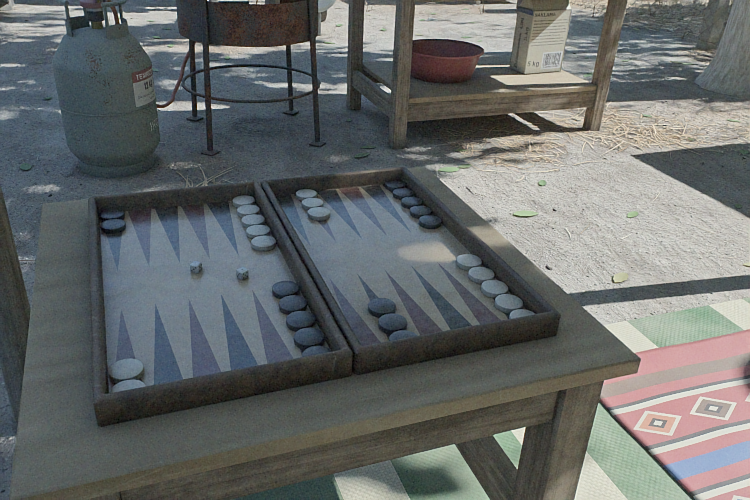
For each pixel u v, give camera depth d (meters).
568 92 2.849
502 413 0.738
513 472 0.957
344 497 1.184
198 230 0.928
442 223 0.977
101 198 0.952
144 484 0.578
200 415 0.627
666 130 3.012
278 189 1.035
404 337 0.721
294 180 1.038
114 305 0.764
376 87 2.803
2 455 1.242
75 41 2.141
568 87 2.838
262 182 1.022
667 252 2.023
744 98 3.530
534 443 0.816
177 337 0.717
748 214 2.286
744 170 2.643
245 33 2.377
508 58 3.251
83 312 0.761
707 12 4.457
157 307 0.764
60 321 0.745
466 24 5.011
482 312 0.782
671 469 1.270
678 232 2.143
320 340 0.711
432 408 0.656
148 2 5.198
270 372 0.645
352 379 0.679
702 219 2.236
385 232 0.947
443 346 0.706
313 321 0.741
